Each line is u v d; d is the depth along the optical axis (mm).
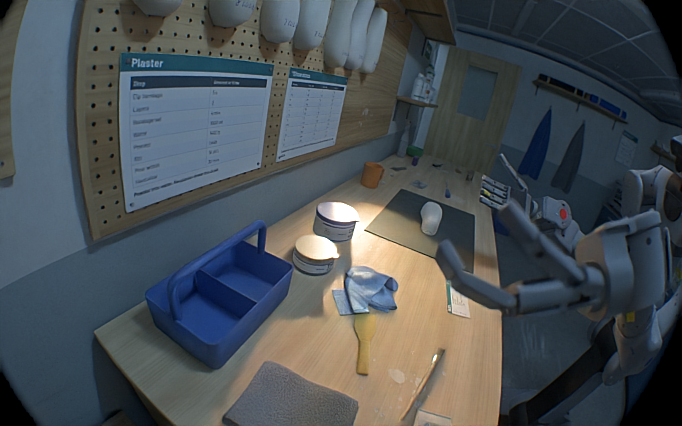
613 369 387
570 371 571
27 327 245
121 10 262
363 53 848
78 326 349
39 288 274
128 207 385
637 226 172
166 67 362
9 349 190
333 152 1083
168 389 327
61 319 315
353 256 753
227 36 441
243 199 692
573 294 177
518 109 3041
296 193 933
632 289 156
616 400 907
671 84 941
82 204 328
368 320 546
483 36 2934
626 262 168
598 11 1119
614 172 2571
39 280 273
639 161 2311
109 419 398
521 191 682
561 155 2916
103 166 329
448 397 397
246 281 583
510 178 3322
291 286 603
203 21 386
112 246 396
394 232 908
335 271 681
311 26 577
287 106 677
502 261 2647
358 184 1258
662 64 868
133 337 386
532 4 1551
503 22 2419
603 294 176
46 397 252
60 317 313
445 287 690
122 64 298
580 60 2349
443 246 234
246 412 311
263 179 740
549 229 669
